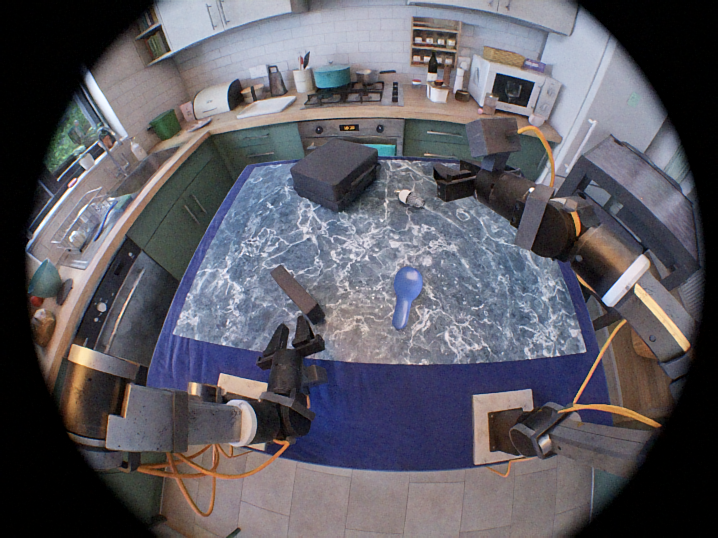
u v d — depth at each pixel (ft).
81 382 0.286
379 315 1.858
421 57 3.784
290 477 2.993
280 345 1.415
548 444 0.745
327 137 3.889
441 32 3.244
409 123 3.618
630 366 3.322
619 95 1.888
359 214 2.483
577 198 0.606
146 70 2.970
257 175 3.074
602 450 0.470
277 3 2.379
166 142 3.819
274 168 3.133
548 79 2.663
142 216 2.731
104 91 2.235
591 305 4.303
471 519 2.410
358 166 2.332
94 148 2.666
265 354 1.341
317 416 1.454
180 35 2.540
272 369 1.165
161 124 3.556
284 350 1.264
